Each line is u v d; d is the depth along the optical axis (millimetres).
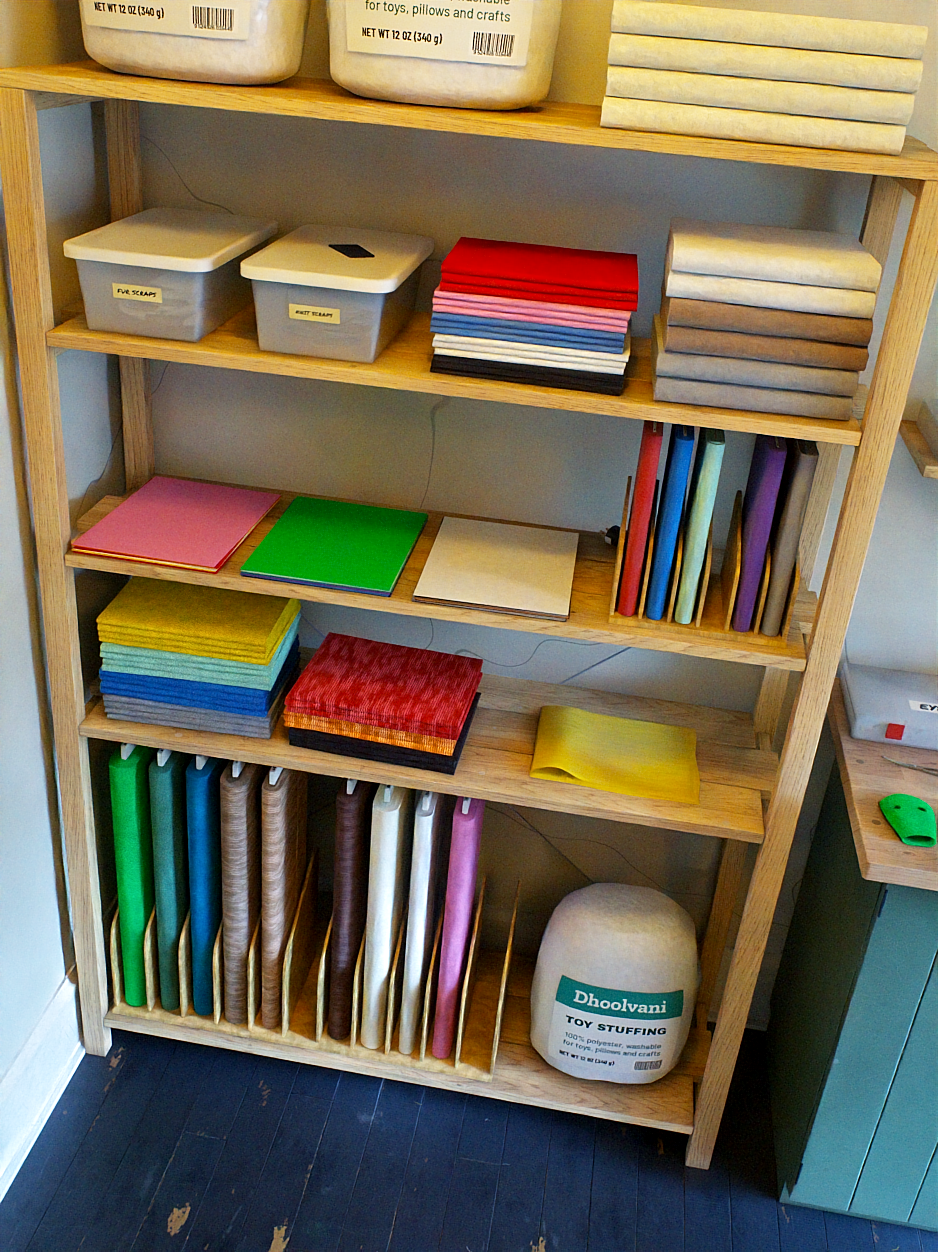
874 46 1374
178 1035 2270
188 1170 2123
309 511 2017
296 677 2134
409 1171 2155
